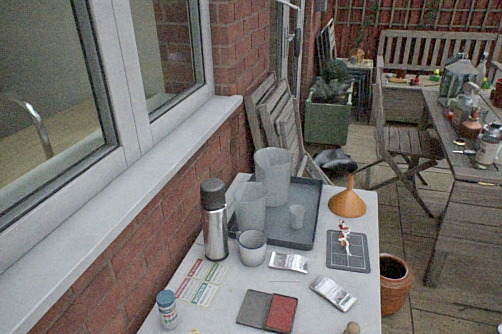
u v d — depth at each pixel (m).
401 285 1.621
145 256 0.928
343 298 0.953
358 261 1.082
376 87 2.153
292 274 1.043
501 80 2.248
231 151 1.510
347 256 1.101
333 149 3.177
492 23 3.642
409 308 1.806
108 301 0.795
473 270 2.025
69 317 0.679
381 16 3.881
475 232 1.605
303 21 3.312
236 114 1.521
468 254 1.669
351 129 3.771
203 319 0.913
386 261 1.819
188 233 1.181
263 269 1.062
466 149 1.734
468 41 3.698
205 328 0.890
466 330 1.694
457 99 2.116
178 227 1.105
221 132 1.370
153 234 0.952
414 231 2.324
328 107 3.134
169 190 1.016
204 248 1.143
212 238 1.040
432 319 1.748
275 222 1.249
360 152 3.308
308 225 1.233
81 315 0.712
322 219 1.267
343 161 2.825
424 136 2.519
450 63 2.303
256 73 1.731
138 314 0.930
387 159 2.348
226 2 1.250
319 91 3.243
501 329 1.691
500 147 1.554
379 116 2.231
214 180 1.005
